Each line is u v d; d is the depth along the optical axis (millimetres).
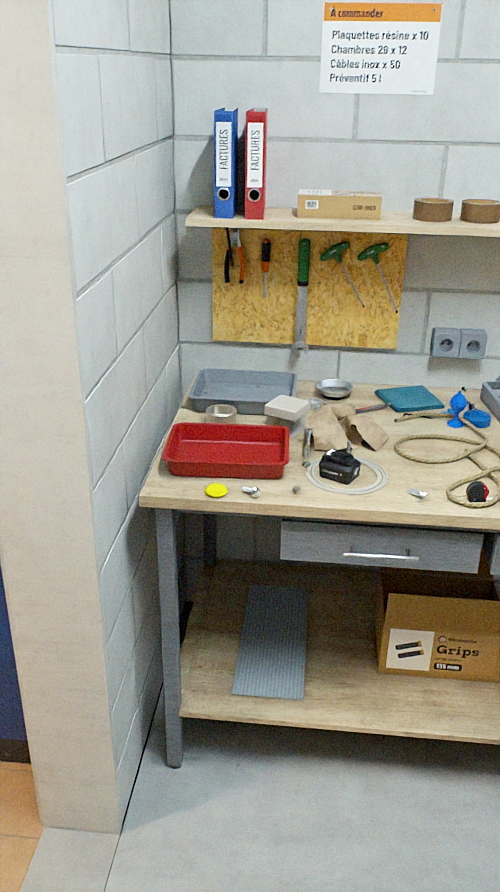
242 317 2345
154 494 1765
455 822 2038
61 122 1264
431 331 2322
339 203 2034
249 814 2051
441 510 1719
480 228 1969
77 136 1351
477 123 2064
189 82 2091
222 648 2309
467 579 2331
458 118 2063
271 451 1962
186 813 2051
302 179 2170
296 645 2325
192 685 2169
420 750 2252
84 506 1561
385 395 2284
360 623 2422
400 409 2199
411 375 2388
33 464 1530
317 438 1955
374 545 1790
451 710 2098
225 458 1923
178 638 1999
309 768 2188
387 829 2016
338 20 1989
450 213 2036
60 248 1335
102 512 1652
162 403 2223
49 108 1237
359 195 2031
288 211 2149
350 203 2032
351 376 2410
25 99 1235
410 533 1766
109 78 1522
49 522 1587
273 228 2021
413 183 2145
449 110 2057
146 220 1898
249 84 2078
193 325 2389
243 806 2073
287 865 1921
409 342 2344
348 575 2650
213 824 2022
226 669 2228
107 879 1884
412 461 1932
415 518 1713
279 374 2342
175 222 2273
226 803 2080
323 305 2304
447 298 2274
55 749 1876
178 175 2199
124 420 1796
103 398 1609
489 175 2117
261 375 2348
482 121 2060
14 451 1522
